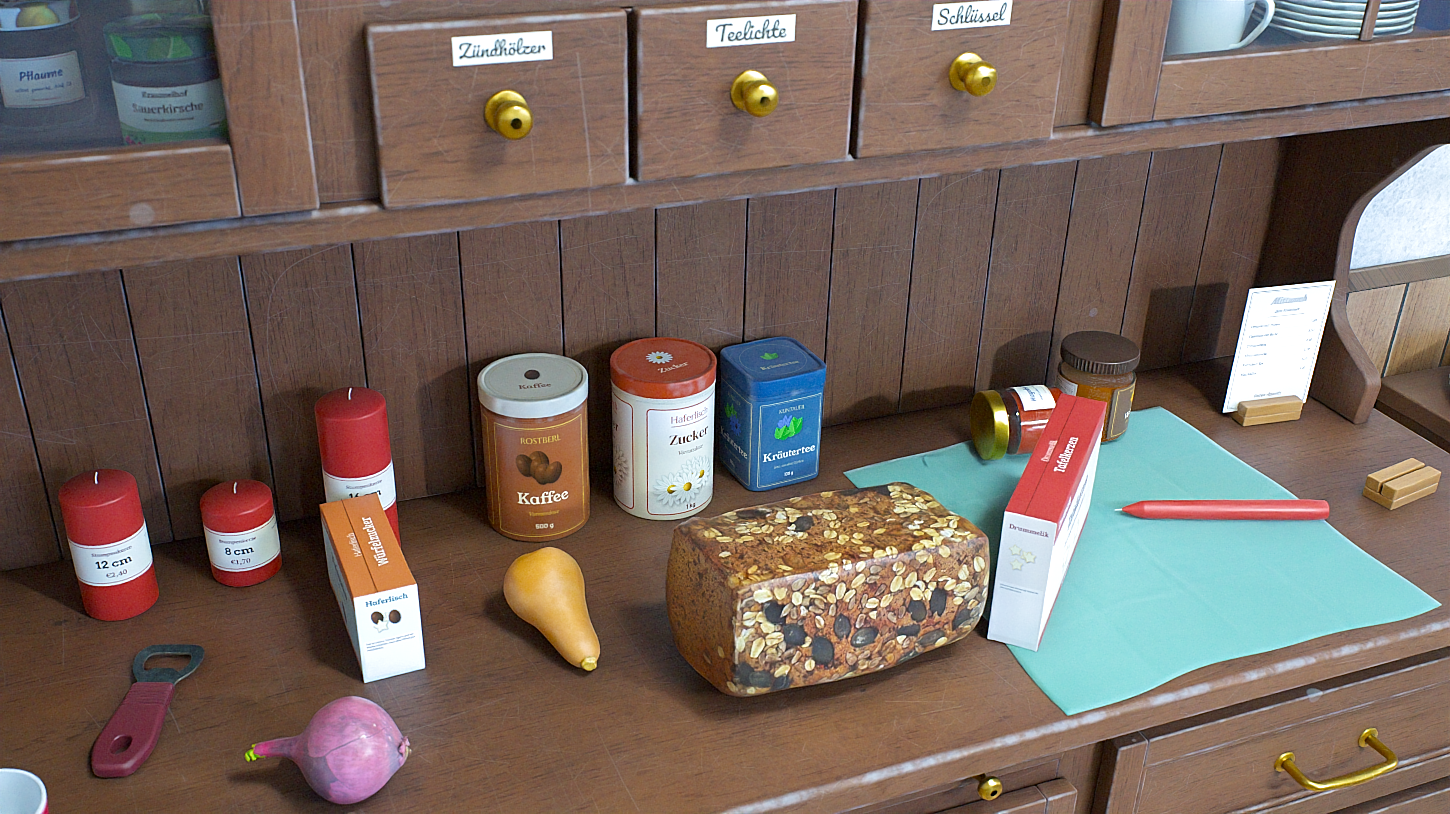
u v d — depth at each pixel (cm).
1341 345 155.1
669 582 113.6
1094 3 103.0
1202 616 123.4
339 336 126.9
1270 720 122.5
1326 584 128.1
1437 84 116.2
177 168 82.5
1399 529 136.6
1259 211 160.9
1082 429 125.9
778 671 107.1
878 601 109.3
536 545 130.9
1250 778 126.6
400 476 135.6
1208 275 162.5
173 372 122.8
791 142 97.0
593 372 138.3
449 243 126.7
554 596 115.8
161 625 119.1
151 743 105.1
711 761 105.9
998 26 98.9
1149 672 116.3
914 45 97.1
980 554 112.4
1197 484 143.1
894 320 148.9
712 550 107.5
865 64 96.5
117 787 102.3
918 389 154.4
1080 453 122.1
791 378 135.1
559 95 89.4
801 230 139.7
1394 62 113.4
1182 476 144.5
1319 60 110.4
